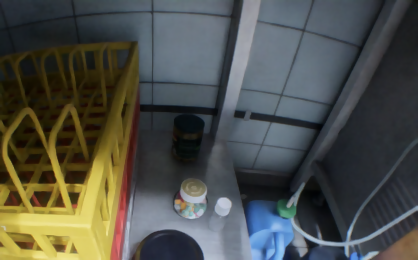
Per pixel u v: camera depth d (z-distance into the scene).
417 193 0.365
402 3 0.264
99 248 0.218
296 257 0.737
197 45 0.527
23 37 0.525
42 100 0.483
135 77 0.474
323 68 0.500
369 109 0.494
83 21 0.495
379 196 0.487
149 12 0.469
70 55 0.363
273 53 0.505
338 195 0.668
